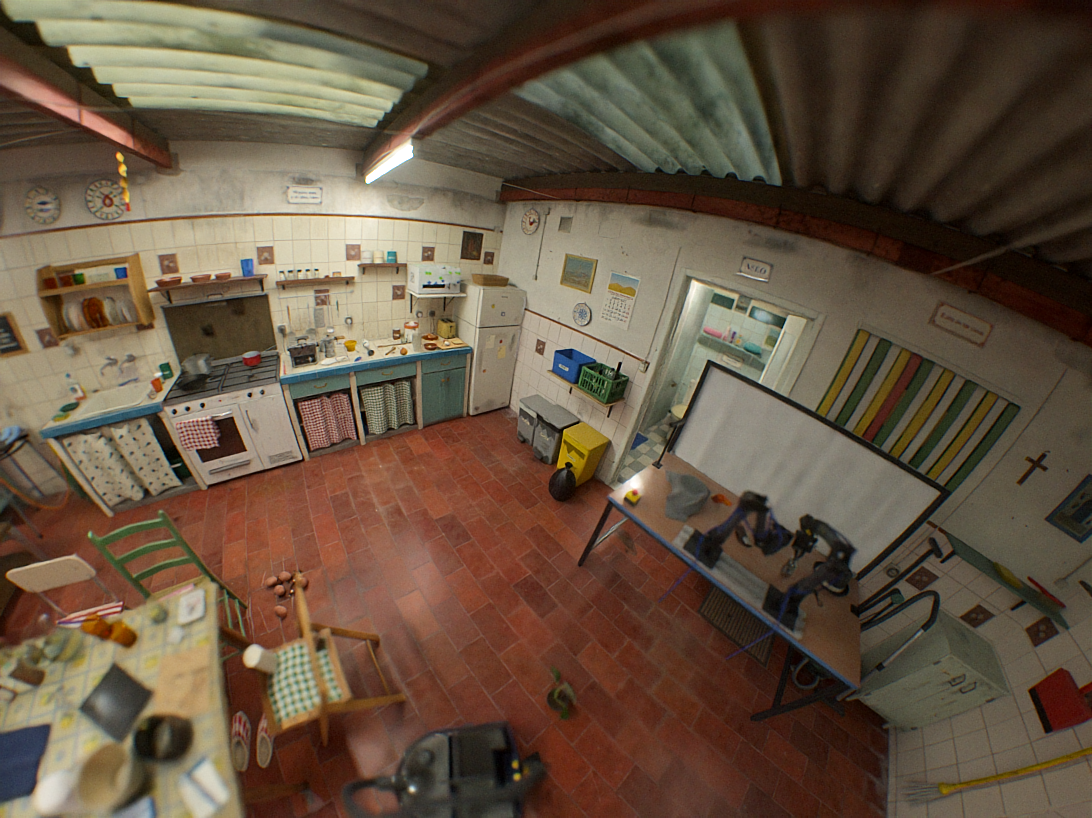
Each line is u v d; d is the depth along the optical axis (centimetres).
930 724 58.1
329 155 167.0
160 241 114.1
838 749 78.1
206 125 87.2
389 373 245.4
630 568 199.4
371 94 92.9
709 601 176.2
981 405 68.0
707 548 124.0
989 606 60.1
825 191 102.7
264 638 104.2
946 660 60.4
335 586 145.0
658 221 184.9
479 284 288.7
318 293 218.3
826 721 93.5
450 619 147.7
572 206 236.0
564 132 133.8
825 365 129.1
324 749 73.3
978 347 66.8
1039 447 47.7
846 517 119.8
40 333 70.7
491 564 187.1
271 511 173.3
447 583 167.9
